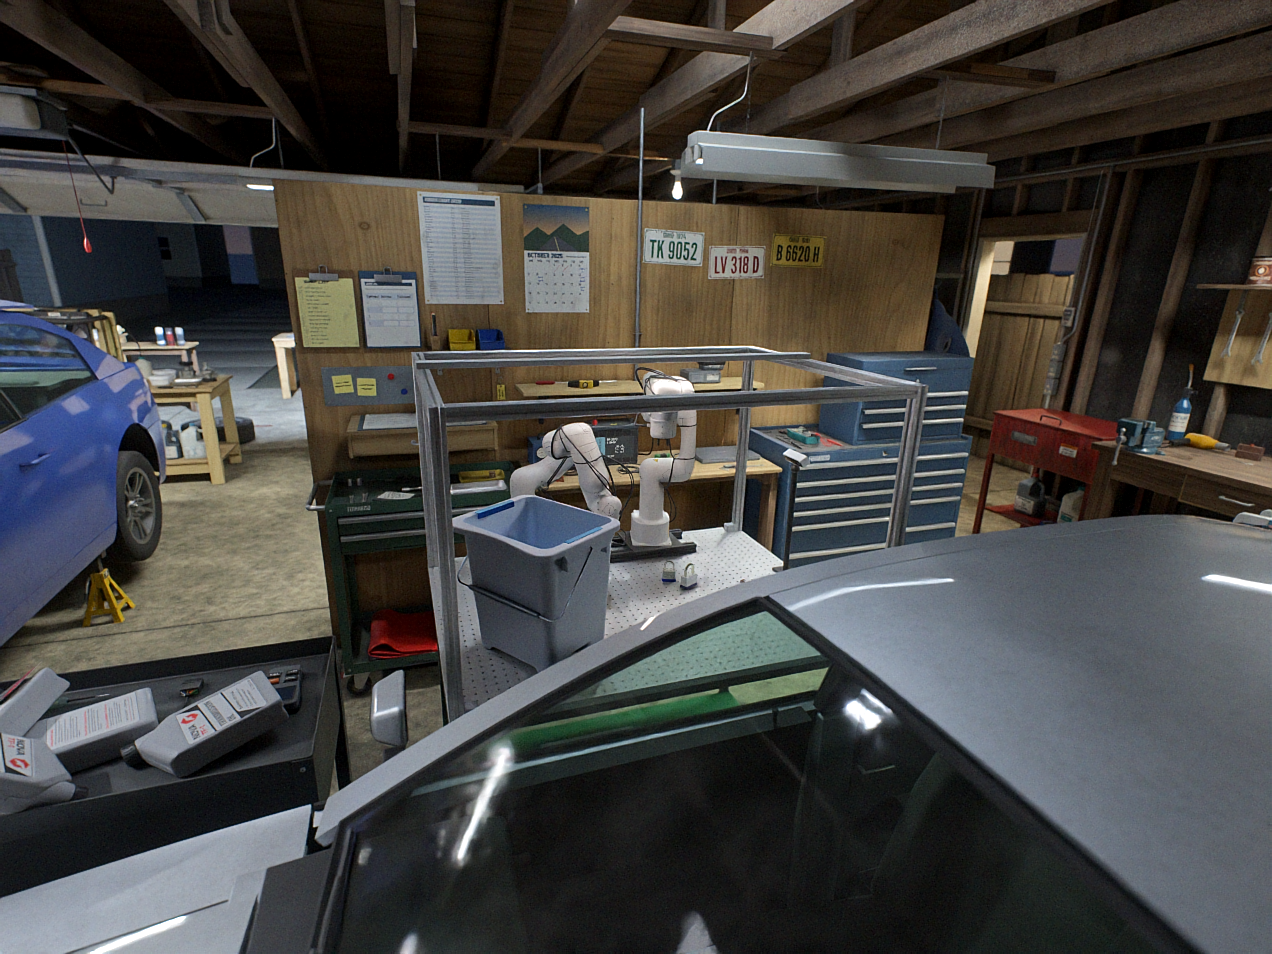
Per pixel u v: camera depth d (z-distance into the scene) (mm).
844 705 1420
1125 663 769
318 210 2732
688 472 2171
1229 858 539
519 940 974
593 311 3194
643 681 1550
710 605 1079
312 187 2703
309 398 2926
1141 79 2926
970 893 1328
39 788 1172
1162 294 4183
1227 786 599
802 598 1019
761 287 3423
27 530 2730
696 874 1395
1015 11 2092
